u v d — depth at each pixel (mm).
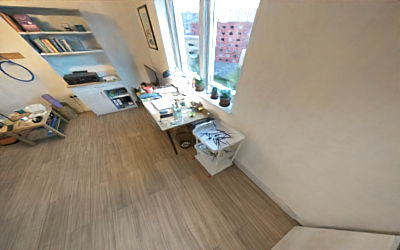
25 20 1468
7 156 1743
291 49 565
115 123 2354
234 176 1509
